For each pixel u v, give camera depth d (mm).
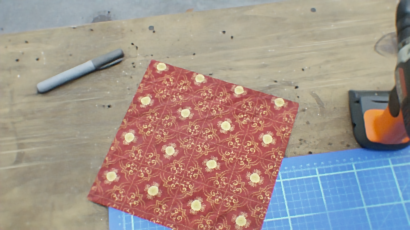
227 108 676
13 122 674
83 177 638
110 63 705
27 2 1789
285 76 698
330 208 611
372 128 629
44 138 663
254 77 699
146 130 663
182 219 607
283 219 606
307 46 720
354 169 633
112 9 1768
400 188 621
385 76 696
